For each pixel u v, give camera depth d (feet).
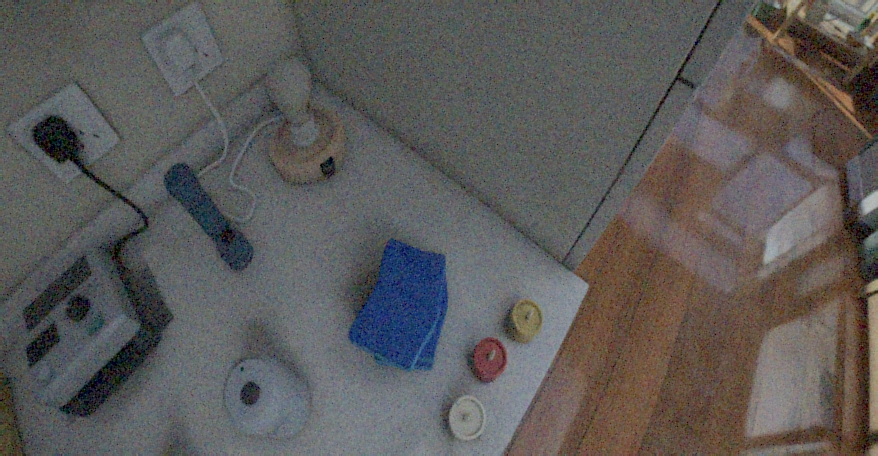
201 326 1.237
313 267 1.373
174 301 1.280
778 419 3.517
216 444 1.042
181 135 1.478
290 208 1.507
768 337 4.027
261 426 0.849
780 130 6.123
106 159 1.232
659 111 0.781
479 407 1.052
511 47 0.968
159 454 1.011
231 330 1.236
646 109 0.796
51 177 1.079
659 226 4.878
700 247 4.712
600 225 1.146
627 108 0.831
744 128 6.076
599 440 3.507
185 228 1.447
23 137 0.935
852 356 3.854
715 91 6.609
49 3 0.861
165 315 1.238
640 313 4.222
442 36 1.120
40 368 0.906
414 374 1.186
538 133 1.096
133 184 1.360
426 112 1.436
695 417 3.582
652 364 3.901
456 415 1.046
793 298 4.302
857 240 4.822
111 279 1.096
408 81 1.391
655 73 0.730
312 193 1.548
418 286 1.062
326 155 1.533
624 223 4.890
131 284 1.224
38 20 0.856
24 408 1.033
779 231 4.881
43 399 0.876
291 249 1.410
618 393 3.748
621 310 4.244
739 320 4.154
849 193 5.206
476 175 1.464
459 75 1.180
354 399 1.139
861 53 6.763
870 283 4.191
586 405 3.693
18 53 0.848
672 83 0.754
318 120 1.636
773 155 5.744
